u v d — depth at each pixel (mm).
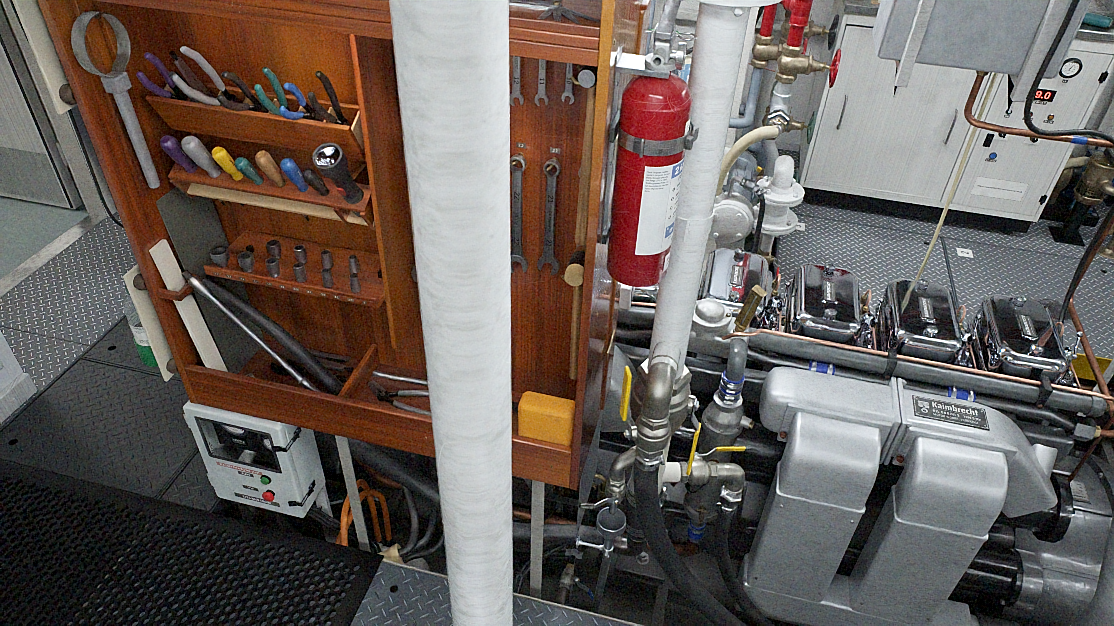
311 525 2490
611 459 2456
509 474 433
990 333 2039
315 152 1394
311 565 2008
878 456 1822
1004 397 1942
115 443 2312
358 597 1949
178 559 2016
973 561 2094
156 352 1768
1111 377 2540
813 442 1845
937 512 1829
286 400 1784
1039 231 3387
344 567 2008
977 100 3020
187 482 2209
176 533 2067
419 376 1958
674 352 1535
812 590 2121
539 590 2057
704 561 2481
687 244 1399
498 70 282
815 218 3408
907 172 3262
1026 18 1860
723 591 2402
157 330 1757
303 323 1969
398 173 1574
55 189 3202
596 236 1297
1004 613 2246
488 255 327
